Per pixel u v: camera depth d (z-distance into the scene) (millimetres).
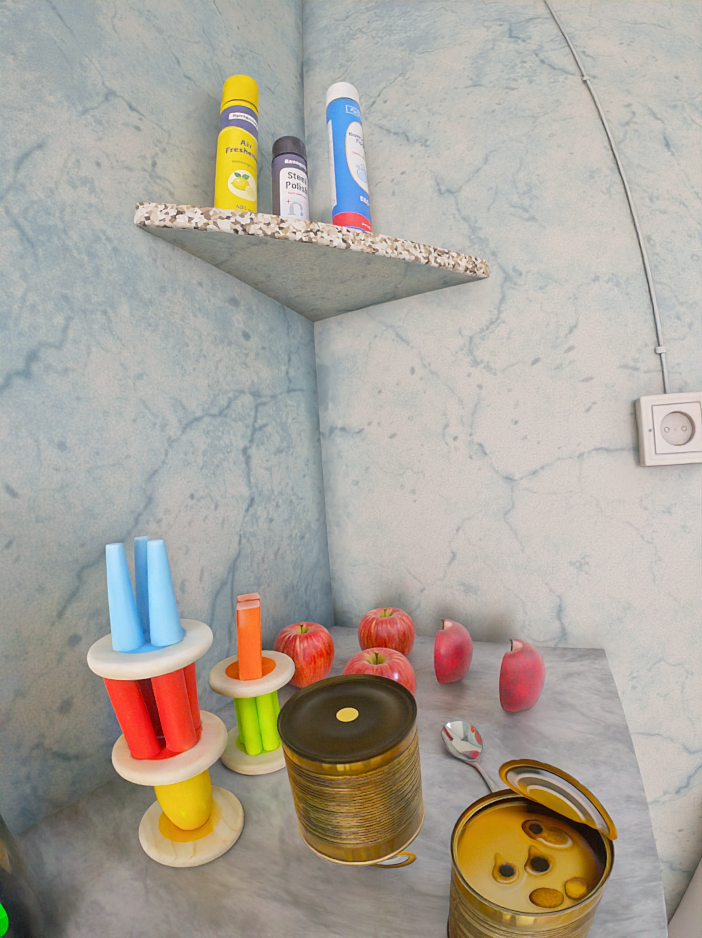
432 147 530
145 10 287
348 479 616
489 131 489
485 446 521
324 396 630
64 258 269
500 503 514
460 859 148
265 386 513
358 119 447
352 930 152
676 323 406
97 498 299
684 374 406
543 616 492
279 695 425
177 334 382
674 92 359
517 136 472
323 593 614
